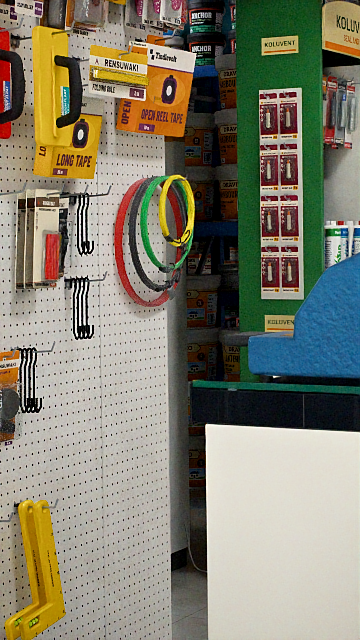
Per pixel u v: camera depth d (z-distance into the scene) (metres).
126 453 3.778
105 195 3.491
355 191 5.239
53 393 3.479
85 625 3.618
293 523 1.689
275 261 4.820
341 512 1.660
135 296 3.758
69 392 3.540
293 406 1.680
